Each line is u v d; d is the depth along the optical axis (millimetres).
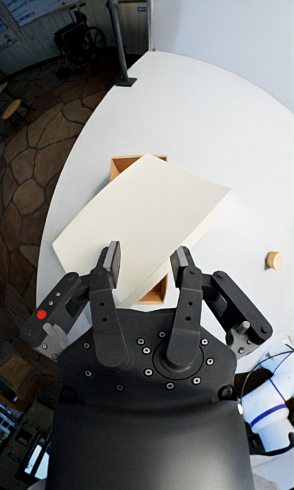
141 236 145
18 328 1272
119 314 73
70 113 998
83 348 54
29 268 1166
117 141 352
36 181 1083
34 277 1174
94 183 366
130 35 456
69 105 983
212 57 242
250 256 378
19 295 1206
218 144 346
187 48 231
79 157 358
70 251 171
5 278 1192
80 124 1018
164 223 141
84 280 98
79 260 162
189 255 122
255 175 352
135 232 150
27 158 1052
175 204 147
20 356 1355
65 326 78
